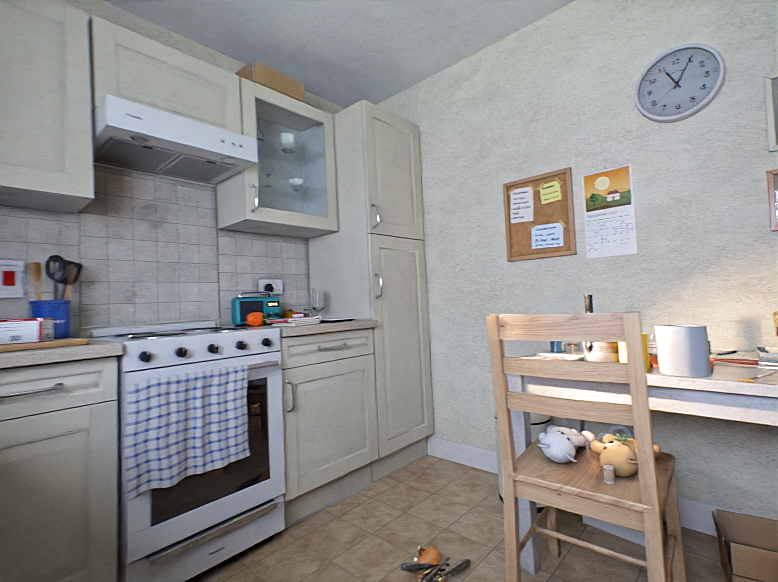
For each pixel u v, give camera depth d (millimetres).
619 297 1900
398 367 2383
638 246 1849
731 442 1640
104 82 1607
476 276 2408
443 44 2319
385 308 2336
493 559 1565
